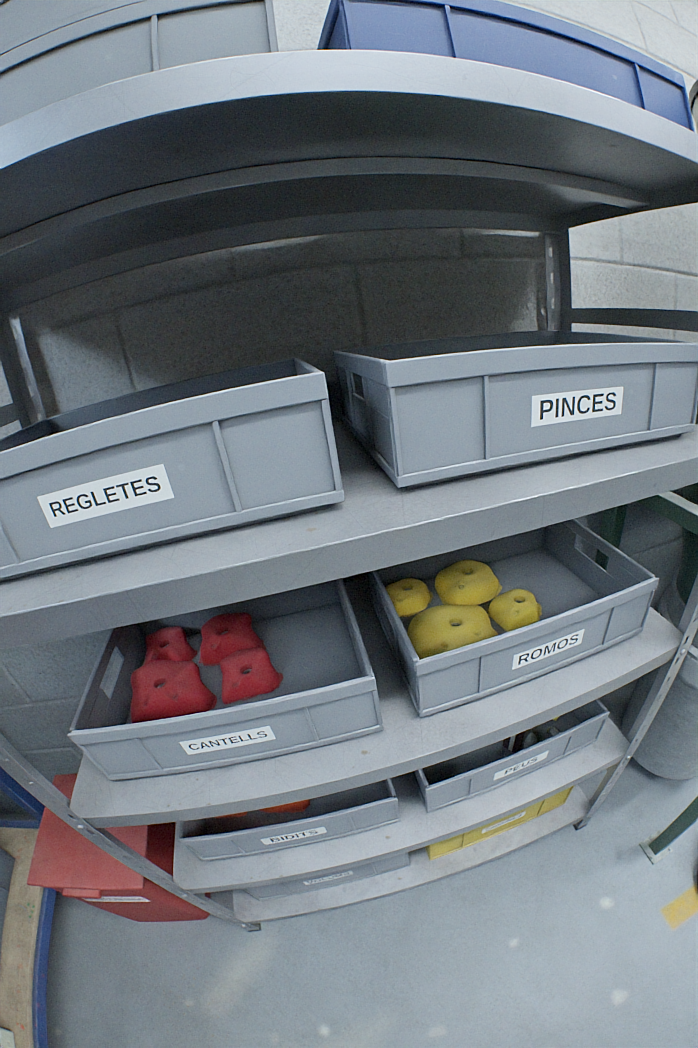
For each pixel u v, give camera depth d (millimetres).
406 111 241
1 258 282
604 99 189
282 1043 469
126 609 281
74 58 135
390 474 371
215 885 557
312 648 648
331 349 650
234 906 736
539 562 779
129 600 279
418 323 664
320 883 759
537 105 188
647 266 704
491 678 514
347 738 489
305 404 303
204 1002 551
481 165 355
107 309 531
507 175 365
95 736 396
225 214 442
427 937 716
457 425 345
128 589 275
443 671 481
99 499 292
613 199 409
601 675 524
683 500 671
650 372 366
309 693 437
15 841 730
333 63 157
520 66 208
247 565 291
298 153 303
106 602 274
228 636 633
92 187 255
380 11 170
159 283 535
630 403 377
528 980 566
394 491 371
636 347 345
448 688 499
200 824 636
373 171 339
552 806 872
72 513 290
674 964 473
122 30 135
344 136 280
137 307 541
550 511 340
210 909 610
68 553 300
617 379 361
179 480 304
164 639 648
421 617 612
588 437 383
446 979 609
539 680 541
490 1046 428
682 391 387
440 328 676
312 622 708
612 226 648
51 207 259
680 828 678
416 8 171
